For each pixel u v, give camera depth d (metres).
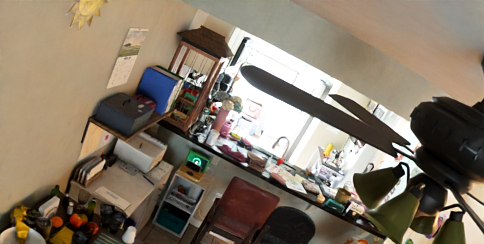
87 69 1.718
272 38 2.451
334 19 2.074
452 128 0.737
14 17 1.011
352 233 3.402
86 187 2.172
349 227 3.388
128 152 2.663
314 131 5.854
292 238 2.508
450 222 0.817
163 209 3.274
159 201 3.602
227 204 2.456
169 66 2.894
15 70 1.154
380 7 1.065
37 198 1.808
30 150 1.523
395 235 0.760
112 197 2.210
